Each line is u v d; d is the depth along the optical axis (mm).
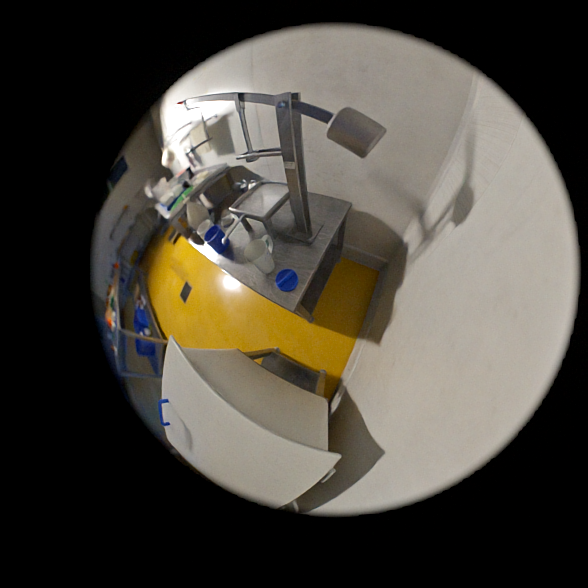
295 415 233
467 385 102
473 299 186
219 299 1097
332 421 528
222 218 653
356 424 319
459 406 86
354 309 1147
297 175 370
